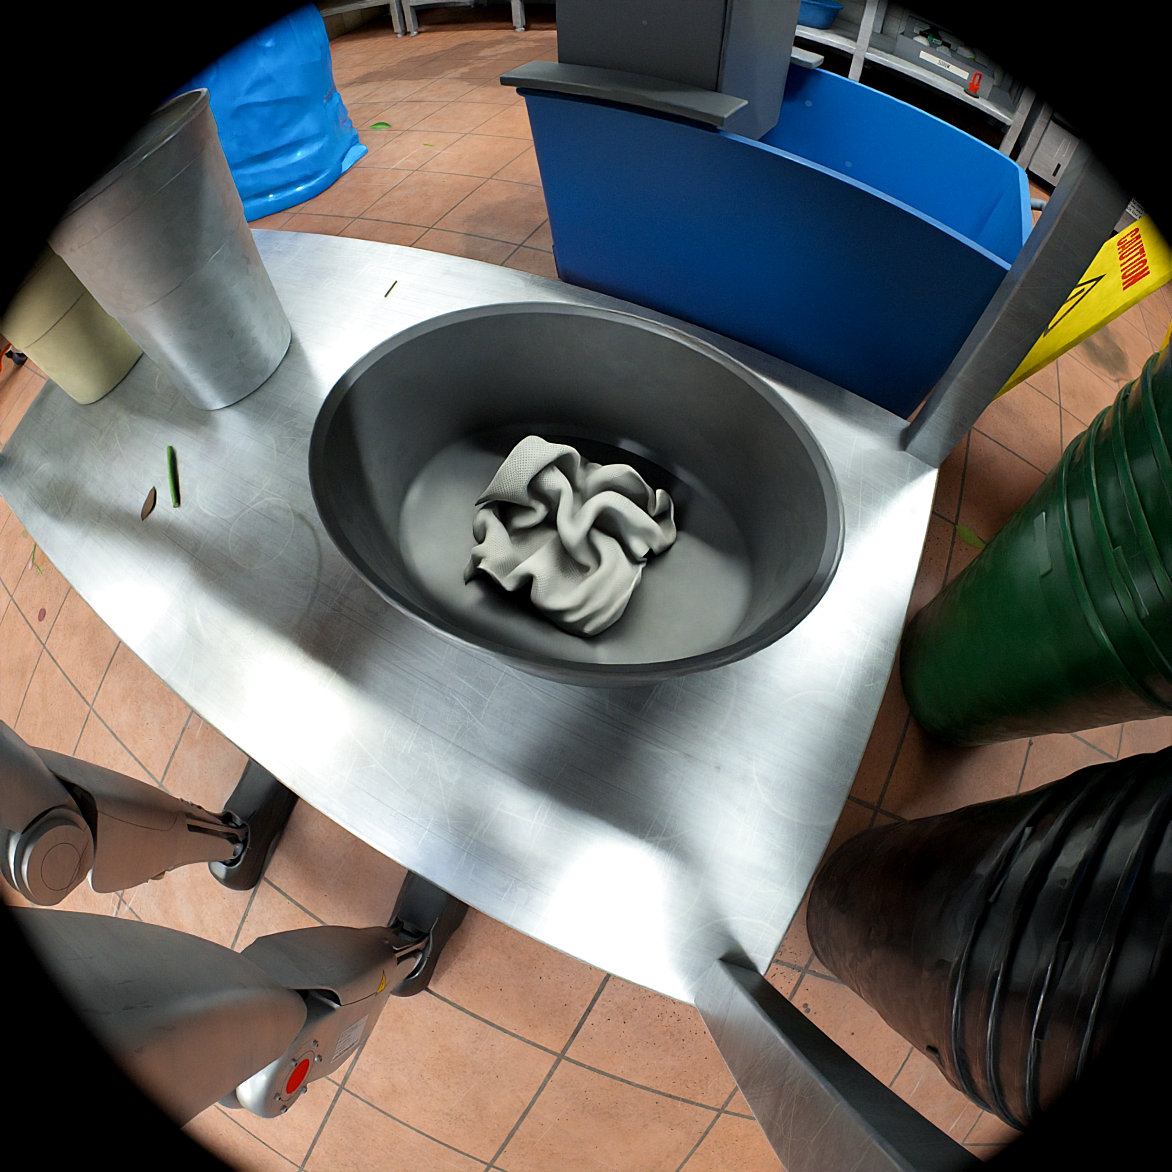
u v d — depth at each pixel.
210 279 0.400
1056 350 0.501
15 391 0.873
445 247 0.900
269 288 0.499
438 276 0.602
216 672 0.451
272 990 0.208
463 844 0.413
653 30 0.364
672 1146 0.473
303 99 0.780
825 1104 0.150
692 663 0.318
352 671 0.454
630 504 0.460
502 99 1.147
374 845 0.411
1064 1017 0.146
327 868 0.582
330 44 1.605
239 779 0.611
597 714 0.446
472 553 0.454
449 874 0.405
